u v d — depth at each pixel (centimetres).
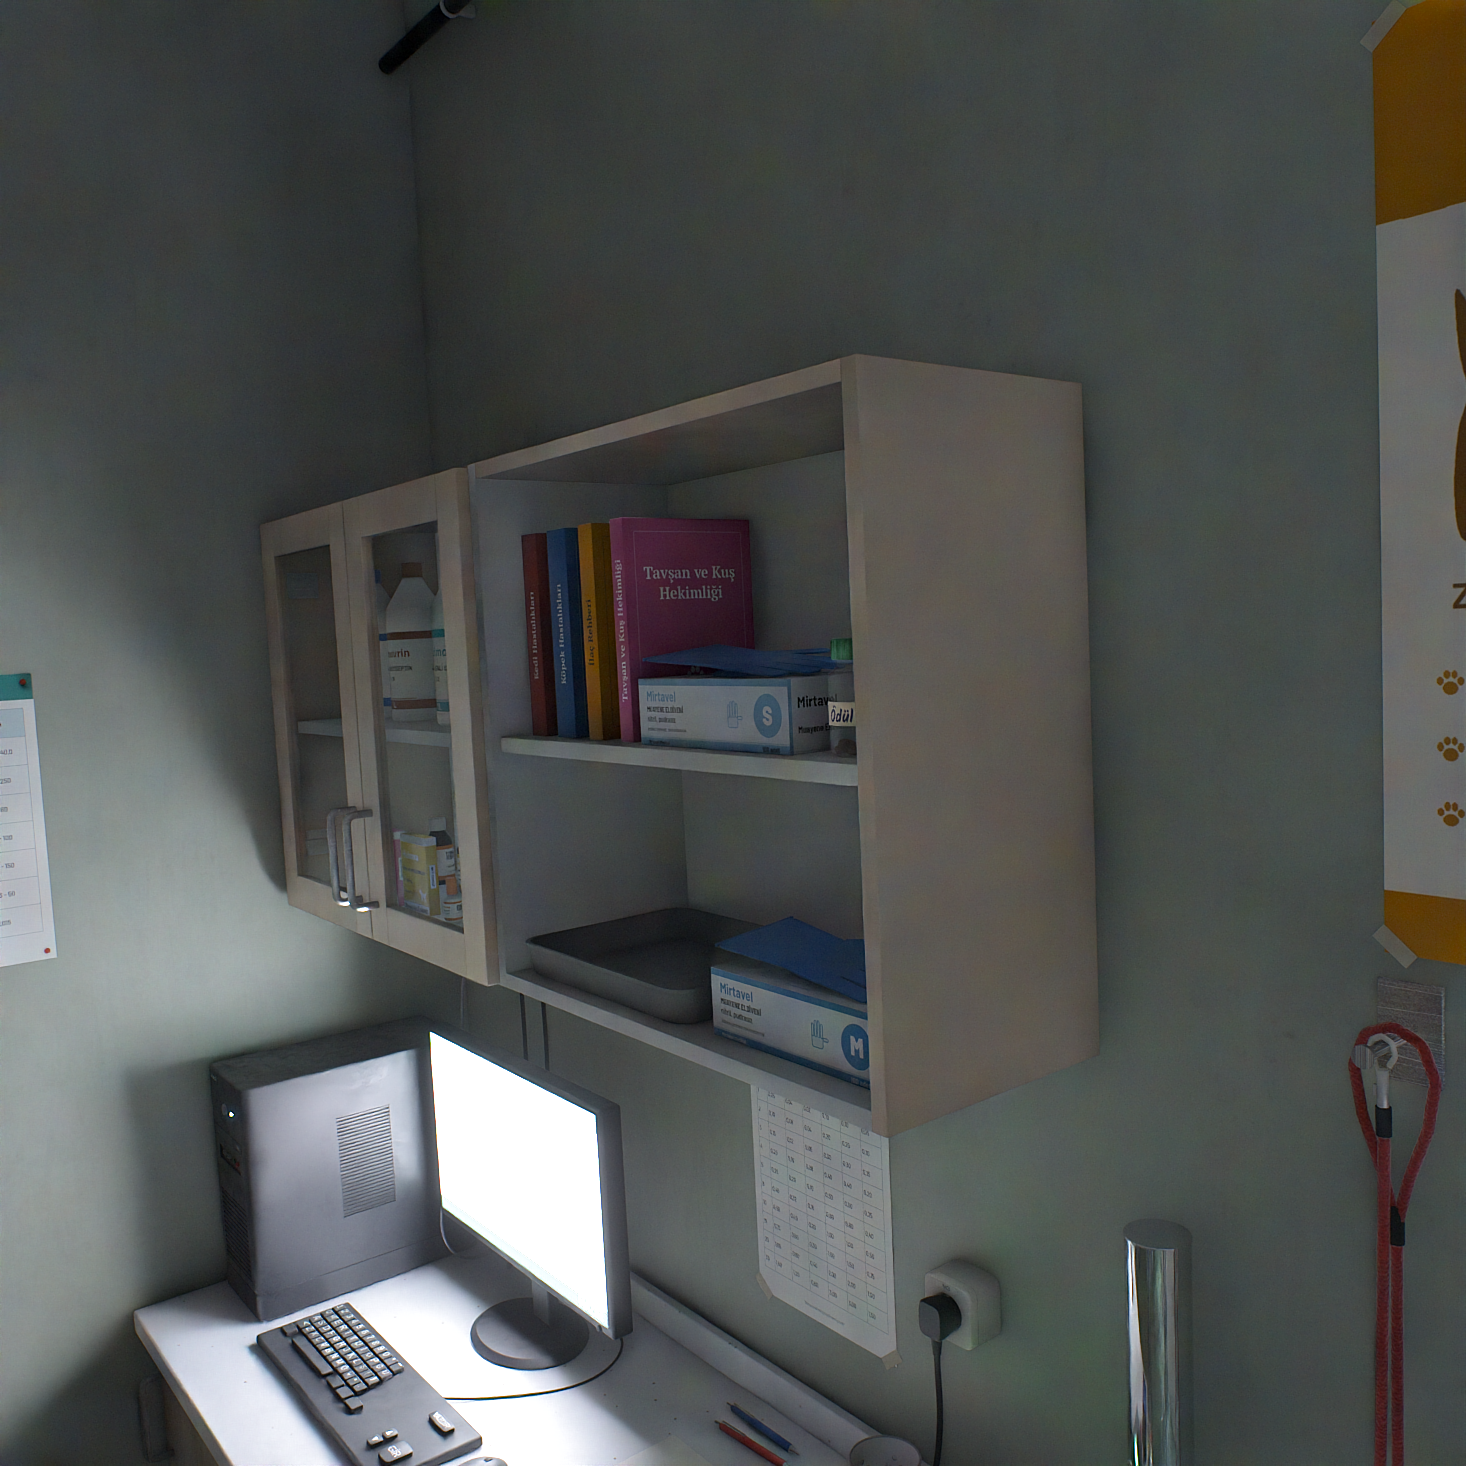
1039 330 120.3
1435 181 91.7
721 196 155.2
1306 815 103.7
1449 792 94.6
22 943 186.0
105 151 189.5
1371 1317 102.7
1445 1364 98.3
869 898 102.5
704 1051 122.3
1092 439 116.7
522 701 153.8
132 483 193.5
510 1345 178.8
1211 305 106.4
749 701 117.5
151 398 194.7
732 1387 168.5
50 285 185.7
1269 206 101.7
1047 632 113.7
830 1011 112.3
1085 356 116.5
